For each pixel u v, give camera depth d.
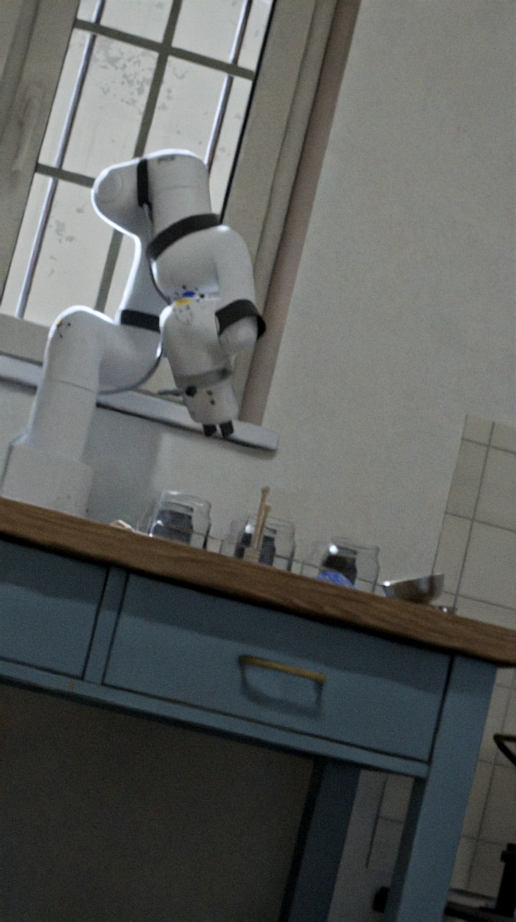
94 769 3.151
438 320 3.344
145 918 3.145
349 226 3.326
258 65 3.529
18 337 3.356
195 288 2.746
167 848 3.163
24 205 3.382
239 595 2.594
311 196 3.349
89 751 3.152
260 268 3.480
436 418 3.326
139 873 3.150
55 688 2.556
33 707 3.140
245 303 2.698
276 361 3.278
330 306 3.306
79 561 2.578
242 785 3.199
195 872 3.169
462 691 2.665
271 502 3.253
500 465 3.333
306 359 3.289
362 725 2.636
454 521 3.306
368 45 3.365
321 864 3.122
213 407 2.744
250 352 3.462
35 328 3.364
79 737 3.151
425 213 3.357
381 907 3.179
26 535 2.522
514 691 3.301
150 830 3.160
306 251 3.306
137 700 2.576
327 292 3.307
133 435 3.215
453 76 3.392
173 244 2.742
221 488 3.238
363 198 3.336
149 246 2.763
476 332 3.356
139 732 3.172
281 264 3.446
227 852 3.183
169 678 2.588
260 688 2.612
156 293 2.911
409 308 3.335
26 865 3.114
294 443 3.271
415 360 3.328
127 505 3.203
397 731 2.646
